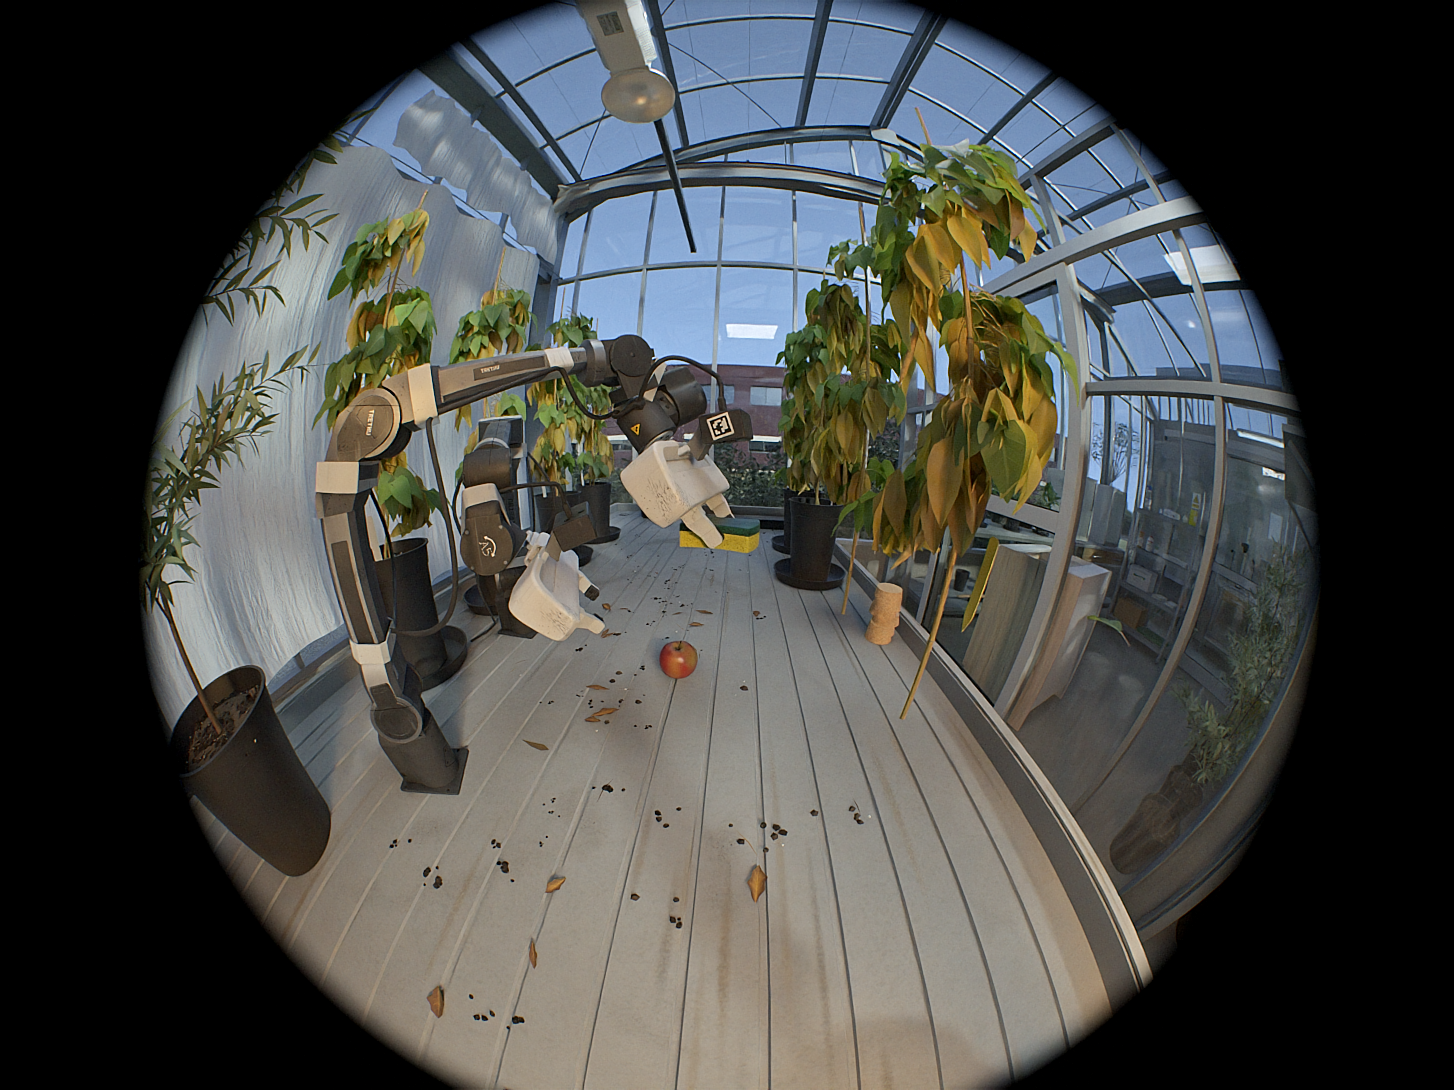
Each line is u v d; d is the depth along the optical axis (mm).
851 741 408
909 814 281
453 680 446
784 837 273
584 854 233
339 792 158
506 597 583
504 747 344
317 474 128
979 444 211
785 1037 69
